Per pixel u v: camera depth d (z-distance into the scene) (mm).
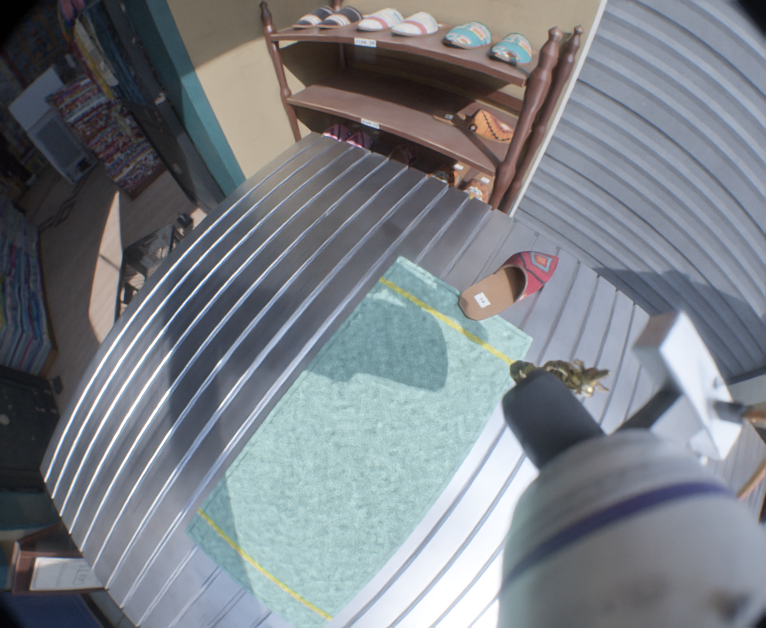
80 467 366
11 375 801
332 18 449
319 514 370
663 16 203
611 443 81
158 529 341
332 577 330
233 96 613
